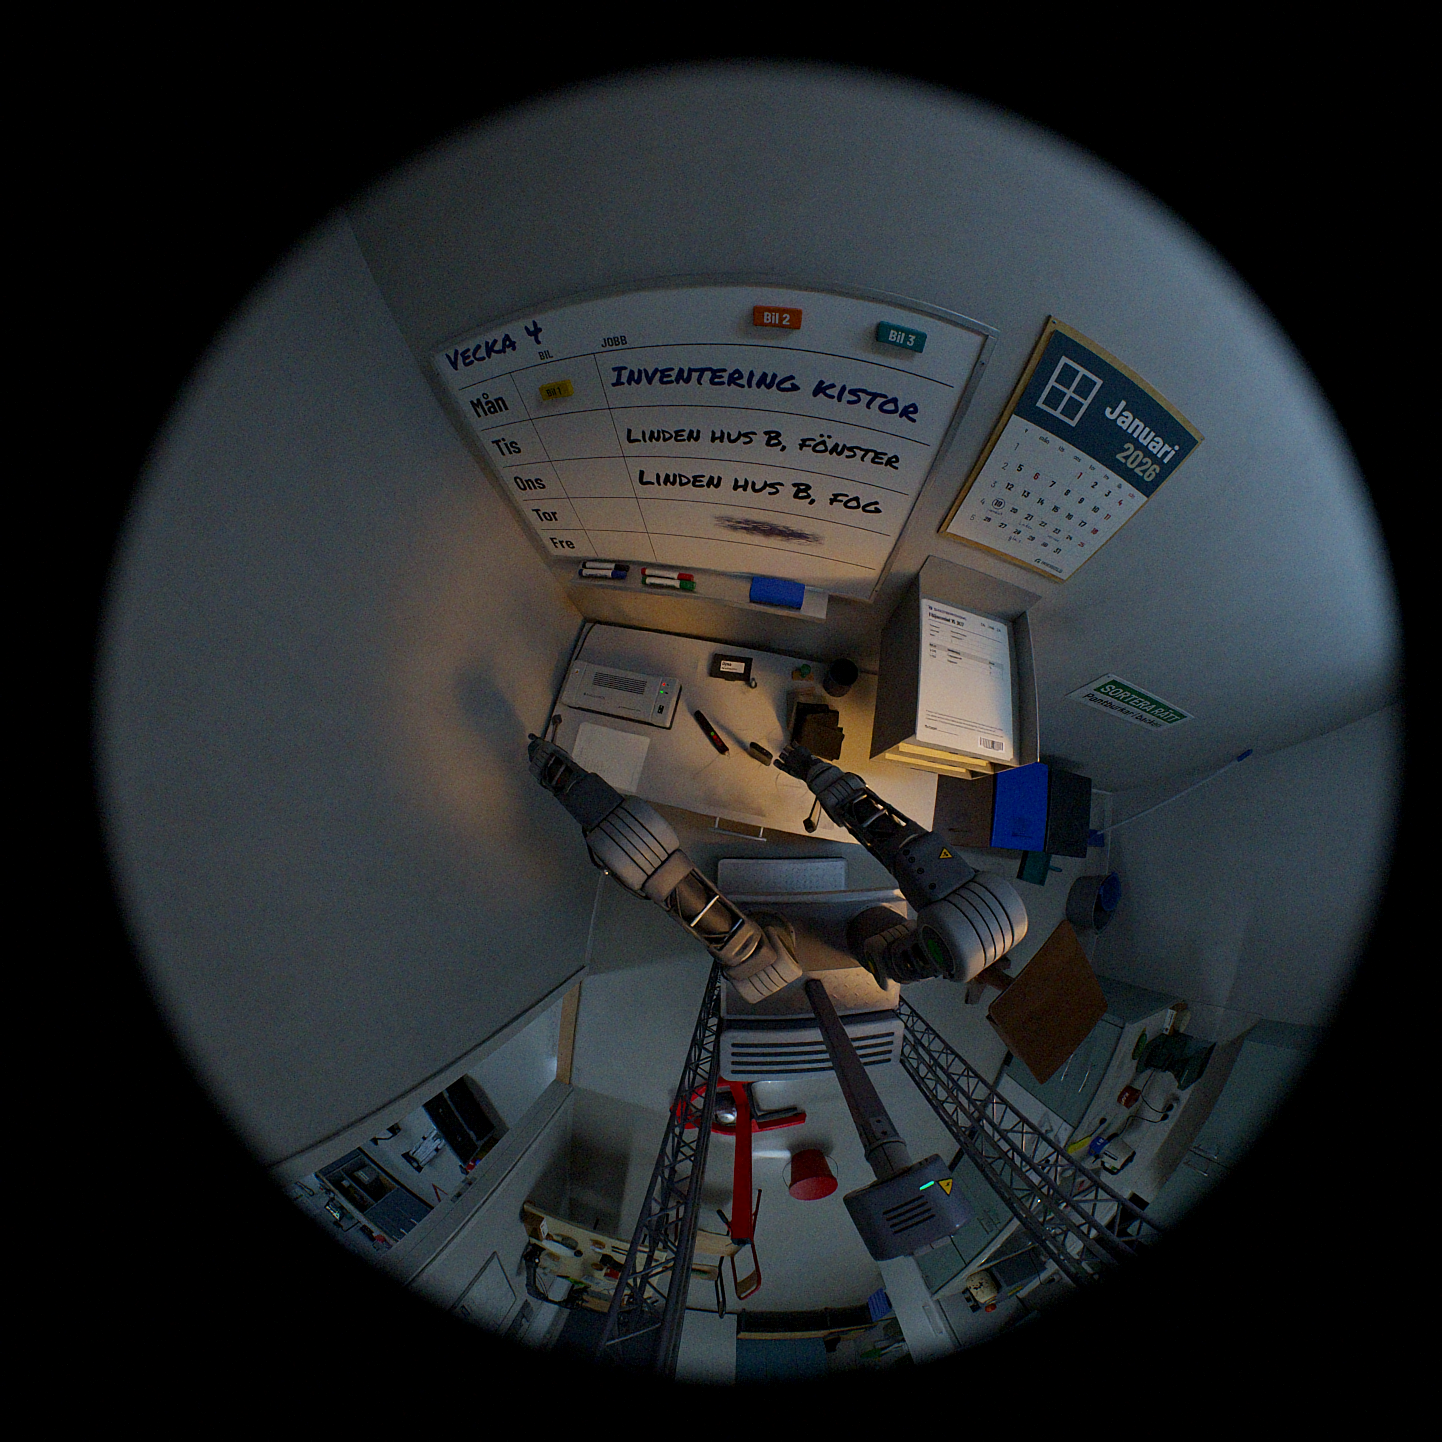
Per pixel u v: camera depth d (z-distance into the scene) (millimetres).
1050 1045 820
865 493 496
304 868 272
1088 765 1394
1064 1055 789
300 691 275
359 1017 299
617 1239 483
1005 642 660
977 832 1271
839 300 221
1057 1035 831
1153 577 386
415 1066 396
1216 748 751
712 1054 593
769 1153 1226
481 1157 852
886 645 816
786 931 679
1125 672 668
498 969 840
